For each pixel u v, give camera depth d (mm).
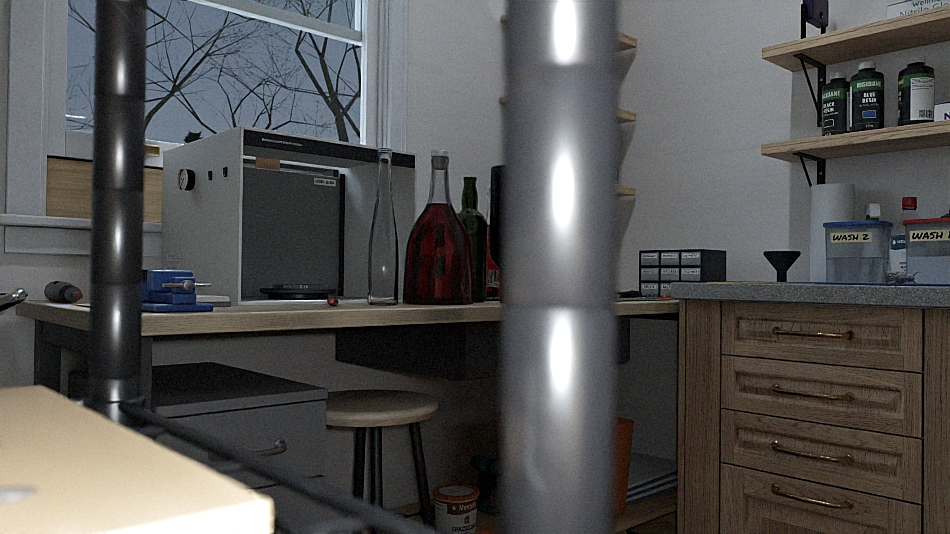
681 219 2521
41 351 1438
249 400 1172
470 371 1475
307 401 1254
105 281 382
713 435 1790
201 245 1457
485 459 1978
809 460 1625
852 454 1555
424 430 2184
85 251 1549
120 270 384
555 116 150
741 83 2367
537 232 150
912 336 1471
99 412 378
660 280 2314
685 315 1855
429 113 2198
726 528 1761
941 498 1428
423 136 2182
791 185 2240
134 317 390
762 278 2303
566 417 148
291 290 1498
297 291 1500
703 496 1807
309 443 1248
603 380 151
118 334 383
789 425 1652
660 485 2172
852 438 1552
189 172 1481
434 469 2210
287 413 1220
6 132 1462
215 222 1409
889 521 1496
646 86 2637
